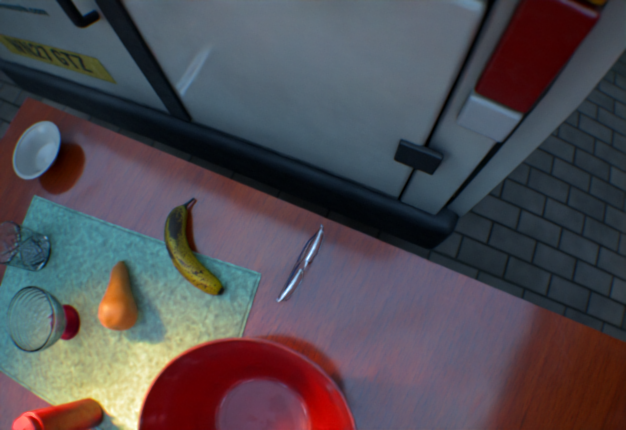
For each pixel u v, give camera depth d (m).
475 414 0.555
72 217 0.667
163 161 0.696
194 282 0.597
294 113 0.673
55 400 0.570
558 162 1.460
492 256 1.362
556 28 0.296
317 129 0.695
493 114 0.457
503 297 0.606
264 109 0.704
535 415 0.547
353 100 0.560
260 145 0.934
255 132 0.823
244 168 1.057
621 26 0.288
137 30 0.591
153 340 0.601
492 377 0.570
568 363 0.568
